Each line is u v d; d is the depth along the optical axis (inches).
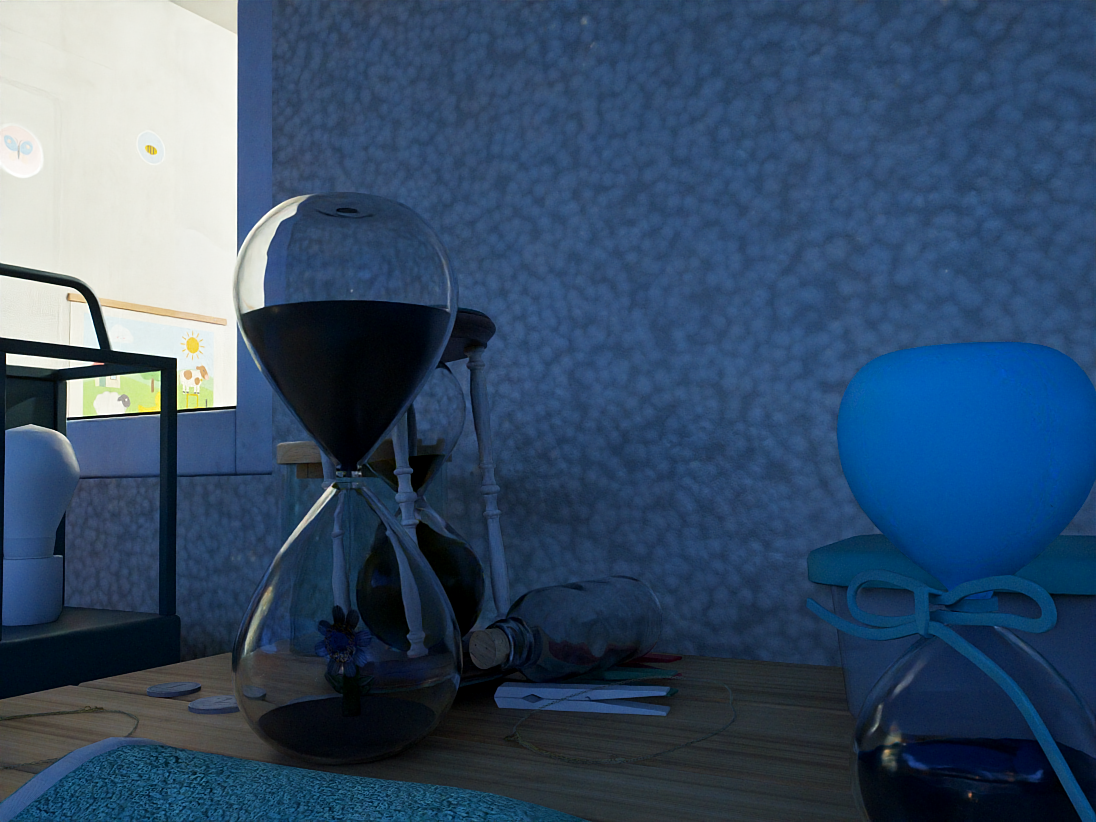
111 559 30.82
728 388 21.12
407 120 25.77
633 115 22.53
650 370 22.04
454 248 24.85
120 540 30.65
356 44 26.76
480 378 18.49
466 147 24.80
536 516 23.33
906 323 19.38
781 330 20.61
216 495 28.65
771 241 20.80
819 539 20.03
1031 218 18.36
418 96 25.63
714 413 21.26
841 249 20.07
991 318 18.62
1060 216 18.12
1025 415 8.46
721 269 21.32
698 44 21.82
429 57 25.50
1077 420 8.59
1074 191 18.03
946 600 9.34
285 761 13.27
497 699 16.19
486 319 17.95
